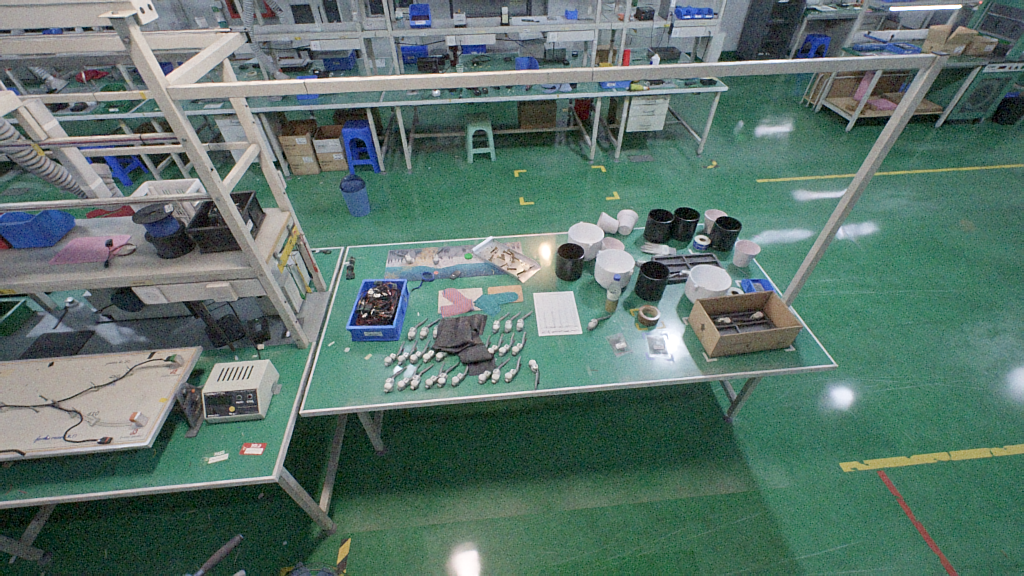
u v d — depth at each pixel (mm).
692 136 5168
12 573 2095
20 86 4291
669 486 2364
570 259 2443
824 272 3610
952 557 2108
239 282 1734
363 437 2586
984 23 7691
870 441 2539
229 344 1931
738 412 2683
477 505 2302
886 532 2190
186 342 2088
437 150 5273
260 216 1909
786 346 2022
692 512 2267
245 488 2377
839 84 5865
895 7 4986
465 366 1970
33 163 1645
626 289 2324
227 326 2142
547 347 2044
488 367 1953
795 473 2409
